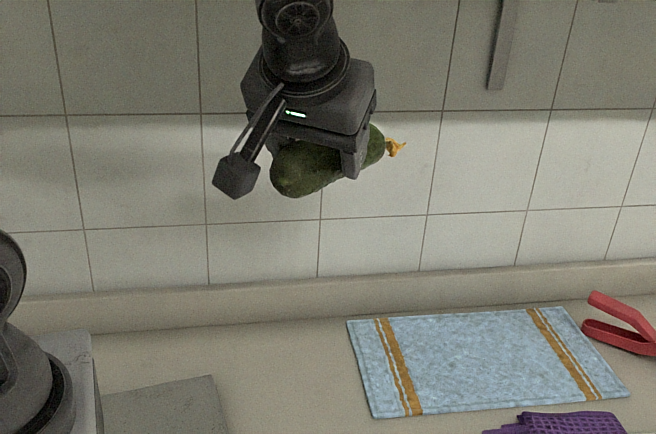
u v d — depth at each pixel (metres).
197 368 0.813
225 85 0.743
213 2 0.695
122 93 0.726
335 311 0.914
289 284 0.880
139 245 0.827
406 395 0.787
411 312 0.940
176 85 0.732
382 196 0.858
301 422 0.746
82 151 0.751
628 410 0.792
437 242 0.913
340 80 0.468
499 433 0.741
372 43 0.750
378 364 0.833
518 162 0.871
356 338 0.875
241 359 0.832
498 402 0.786
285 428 0.736
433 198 0.874
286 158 0.548
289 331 0.887
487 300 0.957
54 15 0.672
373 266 0.913
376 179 0.843
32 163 0.747
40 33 0.678
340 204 0.852
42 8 0.666
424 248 0.914
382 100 0.788
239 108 0.760
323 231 0.868
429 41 0.762
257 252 0.865
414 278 0.911
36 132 0.730
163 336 0.863
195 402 0.743
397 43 0.756
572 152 0.879
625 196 0.935
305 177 0.547
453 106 0.810
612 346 0.898
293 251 0.875
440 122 0.818
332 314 0.915
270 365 0.826
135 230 0.815
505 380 0.820
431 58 0.773
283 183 0.545
